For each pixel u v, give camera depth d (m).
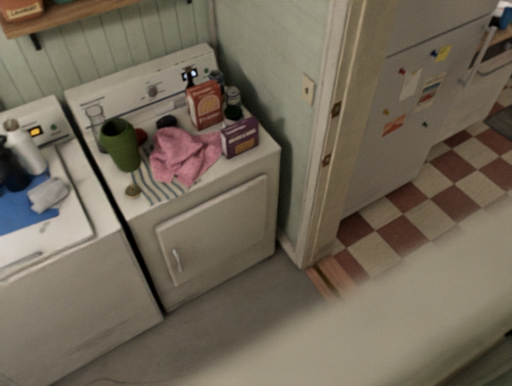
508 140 3.055
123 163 1.625
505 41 2.334
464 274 0.200
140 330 2.161
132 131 1.563
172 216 1.687
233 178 1.735
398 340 0.181
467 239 0.212
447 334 0.182
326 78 1.407
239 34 1.865
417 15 1.597
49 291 1.550
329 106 1.469
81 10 1.507
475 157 2.955
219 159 1.729
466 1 1.709
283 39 1.571
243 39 1.850
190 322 2.241
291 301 2.310
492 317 0.229
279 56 1.652
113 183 1.654
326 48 1.330
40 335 1.711
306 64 1.506
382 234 2.571
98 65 1.886
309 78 1.518
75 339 1.878
